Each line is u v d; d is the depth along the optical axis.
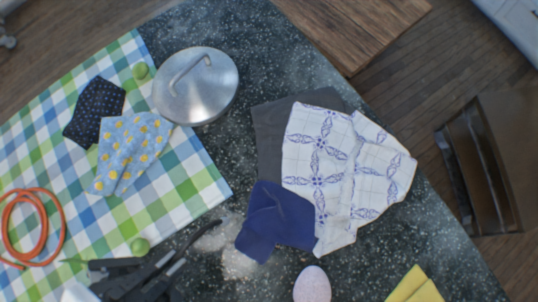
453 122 1.352
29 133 0.571
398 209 0.504
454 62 1.643
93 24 1.820
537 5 1.299
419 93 1.581
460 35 1.707
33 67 1.742
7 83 1.718
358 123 0.542
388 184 0.482
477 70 1.625
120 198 0.522
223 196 0.519
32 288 0.470
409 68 1.630
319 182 0.505
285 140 0.526
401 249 0.483
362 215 0.479
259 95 0.575
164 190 0.525
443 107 1.553
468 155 1.300
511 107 1.068
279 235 0.482
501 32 1.722
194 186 0.525
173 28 0.635
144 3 1.849
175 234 0.502
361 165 0.503
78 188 0.530
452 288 0.457
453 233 0.486
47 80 1.698
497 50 1.674
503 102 1.075
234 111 0.567
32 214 0.515
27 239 0.500
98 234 0.503
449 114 1.539
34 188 0.523
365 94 1.584
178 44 0.620
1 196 0.520
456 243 0.481
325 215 0.501
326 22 1.152
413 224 0.495
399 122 1.531
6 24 1.916
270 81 0.584
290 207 0.500
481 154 1.136
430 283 0.452
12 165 0.549
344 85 0.578
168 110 0.544
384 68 1.632
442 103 1.560
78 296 0.170
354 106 0.564
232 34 0.622
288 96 0.556
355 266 0.478
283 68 0.592
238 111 0.567
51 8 1.917
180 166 0.537
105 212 0.515
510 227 1.339
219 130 0.556
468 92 1.579
